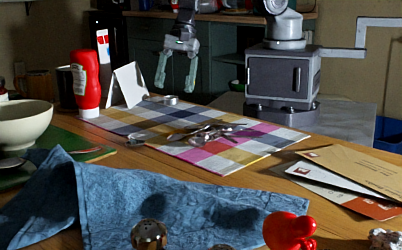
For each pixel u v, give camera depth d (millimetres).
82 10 3682
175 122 945
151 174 606
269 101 1251
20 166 695
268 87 1233
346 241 501
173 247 487
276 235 373
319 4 2627
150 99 1142
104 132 891
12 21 3289
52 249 494
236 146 799
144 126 921
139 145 794
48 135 859
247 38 2796
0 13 3216
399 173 665
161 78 1091
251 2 2642
